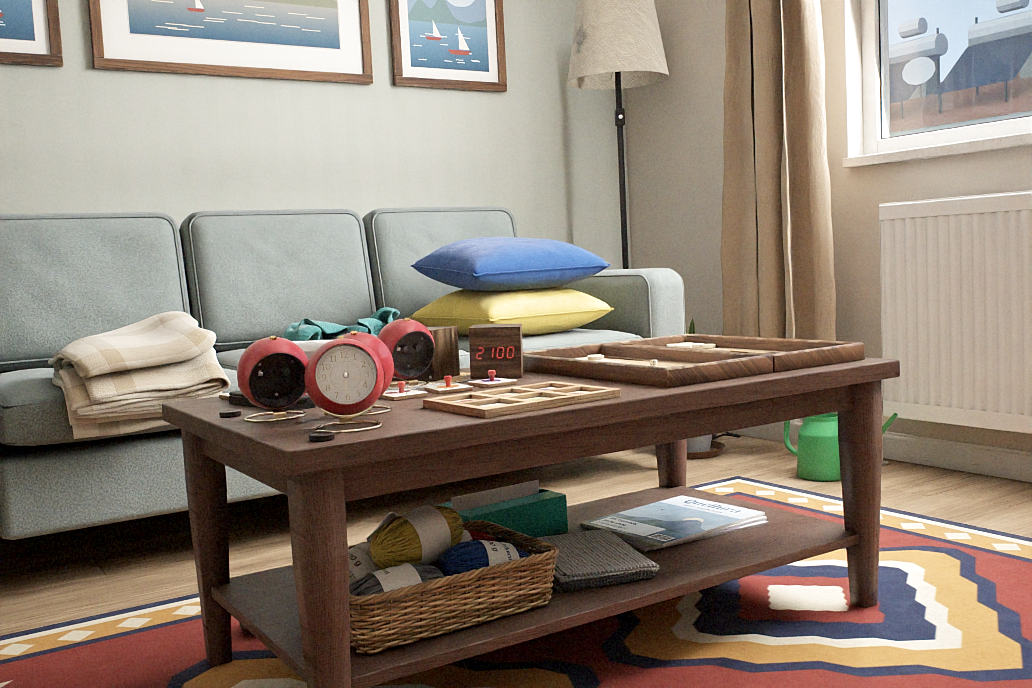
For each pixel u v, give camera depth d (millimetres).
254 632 1438
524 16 3612
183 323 2134
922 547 2077
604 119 3826
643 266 3865
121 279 2637
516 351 1722
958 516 2321
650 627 1708
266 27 3095
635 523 1820
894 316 2790
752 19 2996
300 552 1194
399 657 1289
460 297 2775
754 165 3067
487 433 1275
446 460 1290
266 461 1196
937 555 2019
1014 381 2505
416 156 3404
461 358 2500
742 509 1881
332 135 3239
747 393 1521
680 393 1449
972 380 2607
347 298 2955
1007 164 2600
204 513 1607
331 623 1199
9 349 2480
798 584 1888
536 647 1645
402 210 3131
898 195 2883
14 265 2501
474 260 2626
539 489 1890
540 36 3653
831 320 2956
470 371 1728
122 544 2446
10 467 1990
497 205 3585
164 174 2962
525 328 2679
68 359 1982
